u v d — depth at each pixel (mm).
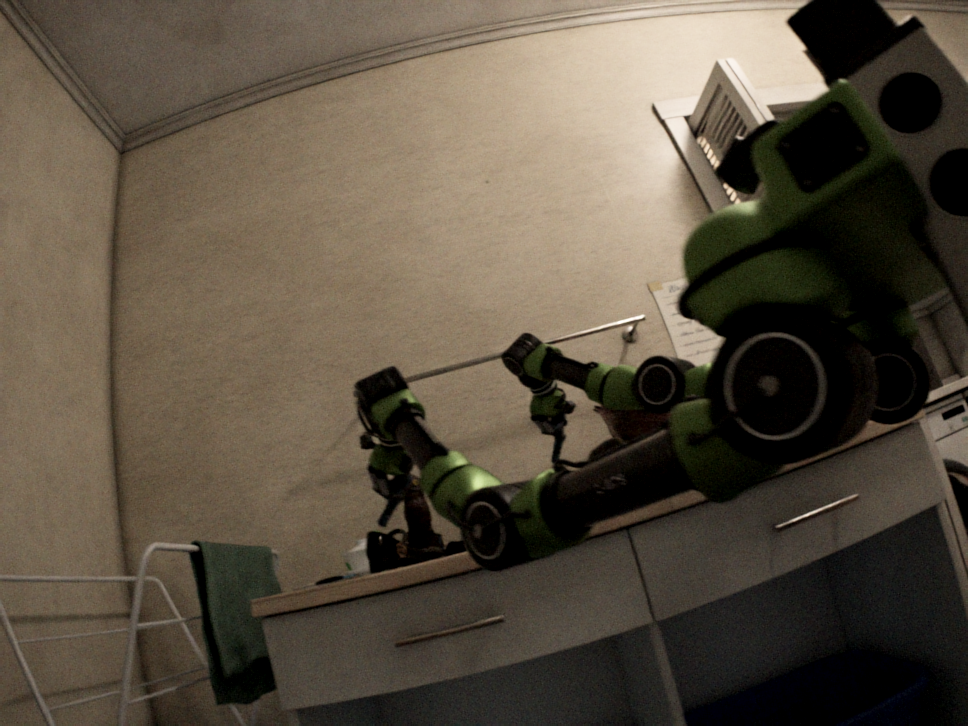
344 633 835
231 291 1651
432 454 774
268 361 1573
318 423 1510
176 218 1755
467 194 1710
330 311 1610
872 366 403
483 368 1534
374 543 984
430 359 1550
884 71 419
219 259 1690
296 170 1780
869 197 348
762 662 1236
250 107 1894
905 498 846
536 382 1197
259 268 1670
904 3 1990
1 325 1122
